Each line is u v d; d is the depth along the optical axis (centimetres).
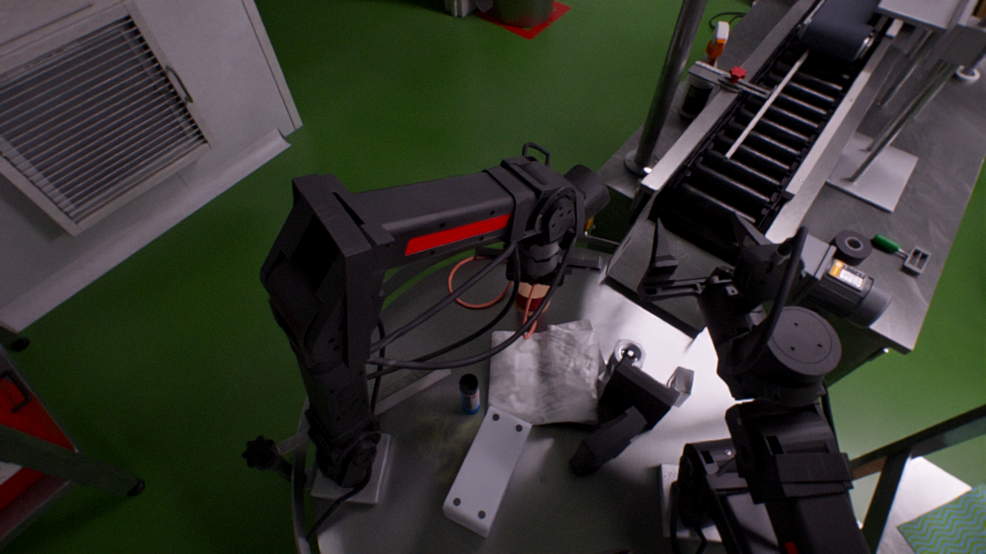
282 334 146.3
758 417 46.3
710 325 51.9
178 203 170.3
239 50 160.3
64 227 136.7
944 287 154.8
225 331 146.8
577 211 56.6
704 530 64.2
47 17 114.7
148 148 147.2
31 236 141.2
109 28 124.4
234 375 139.4
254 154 183.7
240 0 152.4
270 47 167.6
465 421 73.4
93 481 108.9
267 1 244.0
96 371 140.1
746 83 96.6
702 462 56.0
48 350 143.6
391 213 38.8
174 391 136.9
